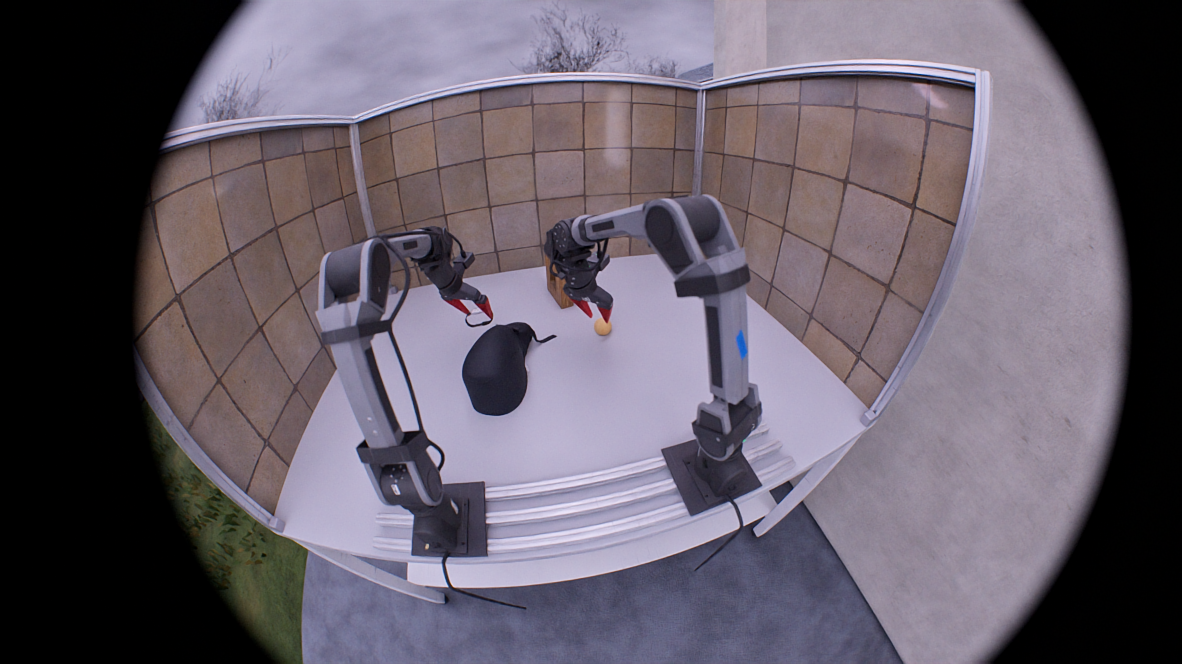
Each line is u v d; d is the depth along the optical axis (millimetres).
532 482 455
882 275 507
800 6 587
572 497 437
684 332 846
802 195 699
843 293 629
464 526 339
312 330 531
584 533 370
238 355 238
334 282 229
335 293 238
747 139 854
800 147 653
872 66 338
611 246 1280
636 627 696
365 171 764
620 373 703
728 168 1000
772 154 766
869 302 554
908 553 498
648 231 333
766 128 754
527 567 723
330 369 594
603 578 876
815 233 687
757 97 740
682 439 545
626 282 1107
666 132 1073
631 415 597
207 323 150
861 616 540
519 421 569
